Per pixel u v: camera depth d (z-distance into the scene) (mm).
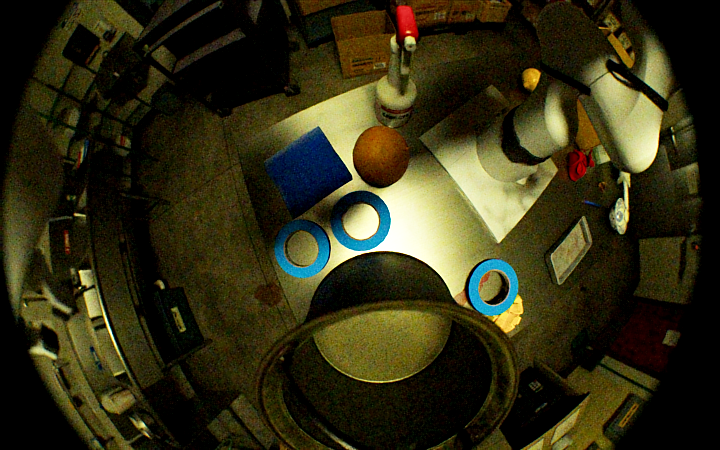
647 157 69
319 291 395
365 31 1286
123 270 822
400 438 213
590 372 730
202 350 1389
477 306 390
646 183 693
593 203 395
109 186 847
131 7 465
